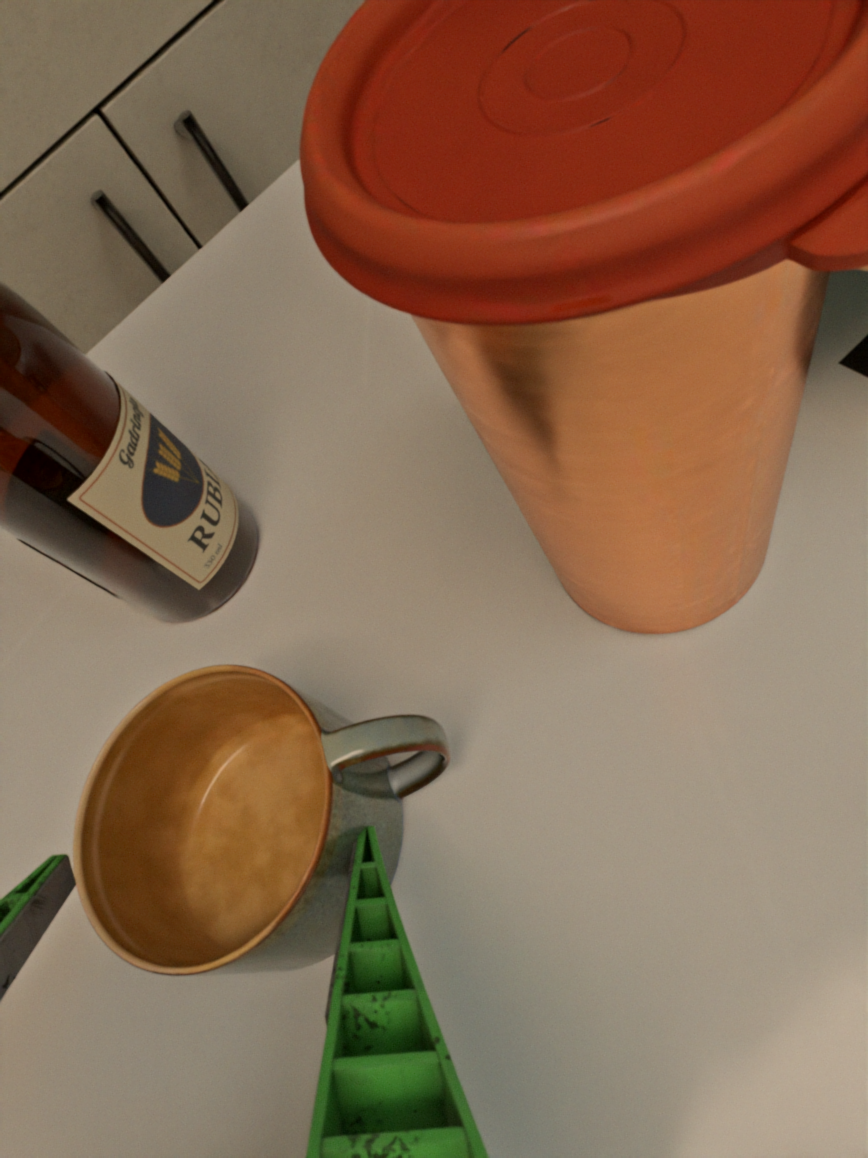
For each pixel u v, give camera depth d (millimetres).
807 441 235
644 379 114
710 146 93
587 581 199
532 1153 183
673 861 199
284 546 292
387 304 105
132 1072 226
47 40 528
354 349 325
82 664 303
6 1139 231
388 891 170
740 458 144
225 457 325
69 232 611
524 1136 185
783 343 120
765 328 113
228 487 287
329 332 335
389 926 168
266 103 646
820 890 185
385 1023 140
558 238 87
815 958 179
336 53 120
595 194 96
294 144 683
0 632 329
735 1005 181
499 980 201
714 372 116
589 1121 181
